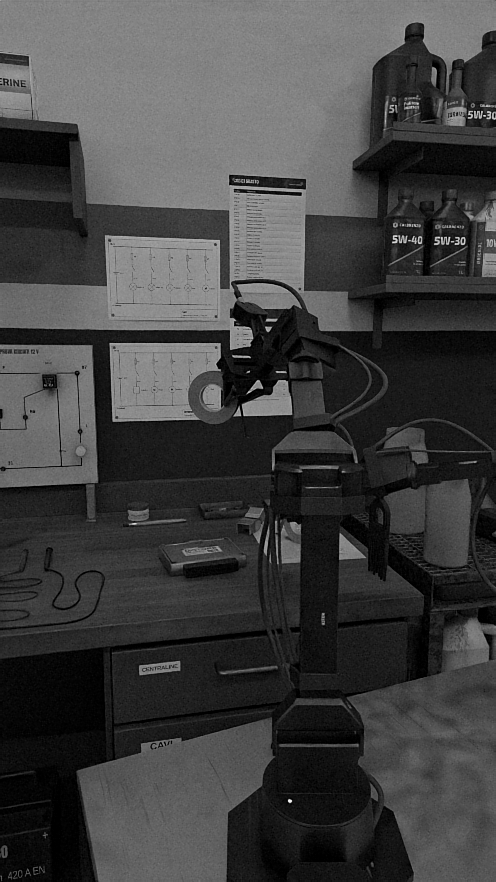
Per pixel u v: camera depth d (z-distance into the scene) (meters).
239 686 1.081
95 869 0.685
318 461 0.716
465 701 0.994
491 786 0.810
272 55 1.561
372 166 1.619
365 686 1.136
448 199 1.511
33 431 1.530
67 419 1.543
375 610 1.097
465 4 1.644
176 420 1.665
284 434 1.738
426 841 0.722
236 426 1.704
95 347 1.587
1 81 1.246
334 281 1.694
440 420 0.976
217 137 1.565
